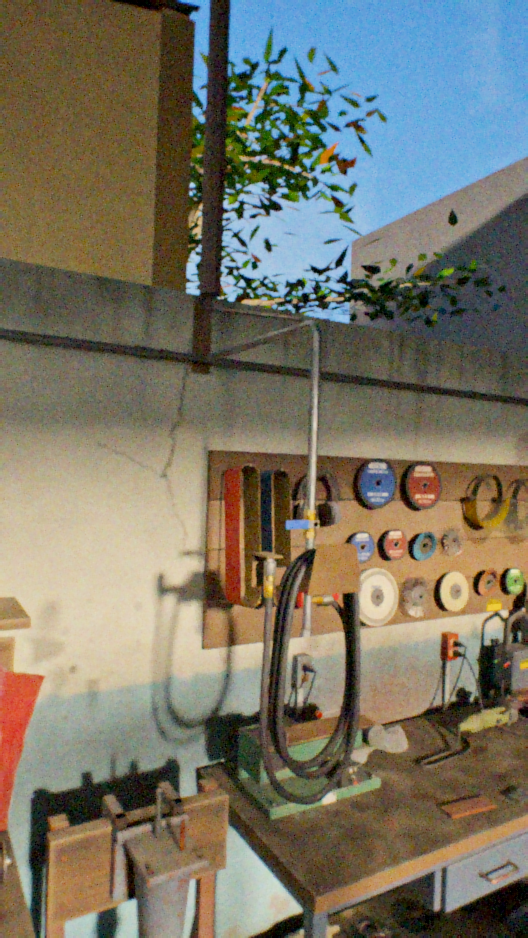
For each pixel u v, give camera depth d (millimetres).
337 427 2128
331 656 2132
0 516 1586
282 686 1211
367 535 2133
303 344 2051
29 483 1620
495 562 2520
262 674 1202
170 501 1821
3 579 1592
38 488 1632
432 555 2338
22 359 1607
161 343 1799
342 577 1246
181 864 1280
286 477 1875
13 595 1605
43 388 1634
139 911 1328
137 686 1780
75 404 1677
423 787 1791
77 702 1693
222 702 1920
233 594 1781
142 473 1776
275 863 1461
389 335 2240
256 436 1966
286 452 2024
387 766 1911
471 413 2465
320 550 1217
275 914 2033
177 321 1823
